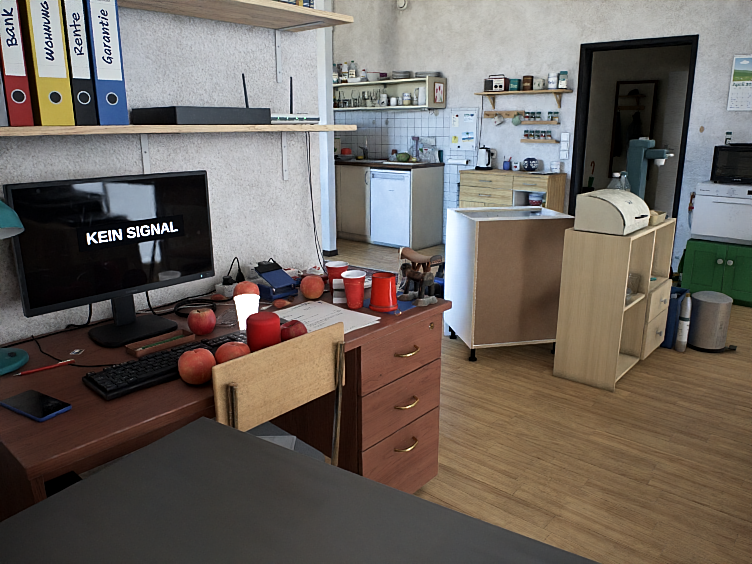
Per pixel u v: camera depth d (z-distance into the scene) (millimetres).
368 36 6706
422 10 6156
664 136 7200
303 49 2174
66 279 1434
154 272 1614
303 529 661
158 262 1618
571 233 2874
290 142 2205
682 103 6982
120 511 689
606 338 2861
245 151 2057
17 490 1088
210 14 1779
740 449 2362
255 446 835
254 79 2032
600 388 2934
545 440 2452
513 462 2291
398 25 6399
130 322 1641
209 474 766
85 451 1043
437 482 2164
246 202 2098
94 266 1483
